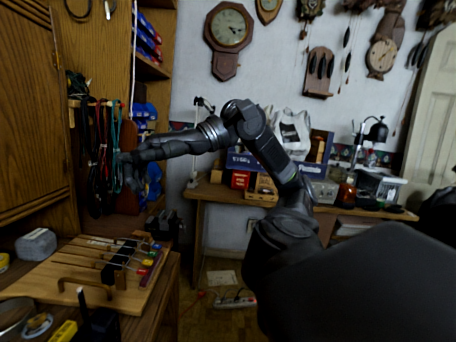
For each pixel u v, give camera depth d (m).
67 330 0.330
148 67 0.959
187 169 1.452
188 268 1.482
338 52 1.226
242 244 1.630
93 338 0.291
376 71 1.225
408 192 1.301
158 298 0.449
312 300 0.139
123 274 0.416
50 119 0.451
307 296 0.143
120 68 0.710
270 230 0.259
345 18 1.169
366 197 1.100
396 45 1.173
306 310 0.134
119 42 0.684
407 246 0.156
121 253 0.496
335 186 1.058
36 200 0.440
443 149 1.263
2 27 0.346
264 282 0.168
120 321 0.380
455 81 1.200
